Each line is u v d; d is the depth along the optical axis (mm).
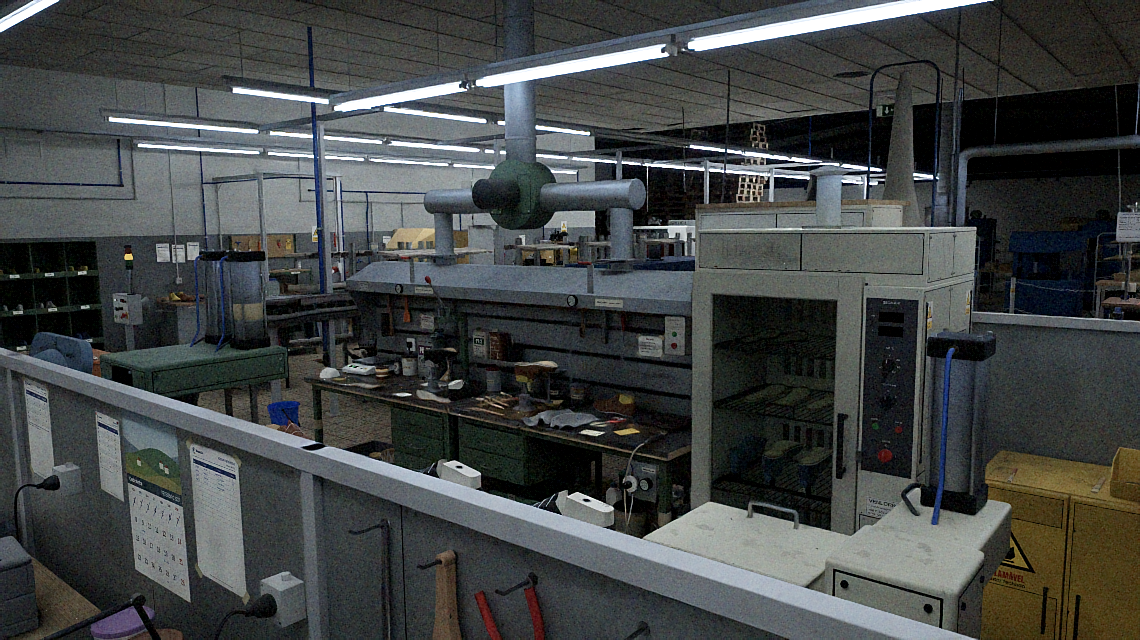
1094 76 10238
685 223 14391
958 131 3161
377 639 1319
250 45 7955
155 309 10129
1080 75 10176
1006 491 2779
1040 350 3109
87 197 9415
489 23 7174
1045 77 10351
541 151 11356
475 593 1121
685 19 7143
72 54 8252
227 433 1547
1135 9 6999
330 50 8217
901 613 970
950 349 1140
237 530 1602
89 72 9212
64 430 2218
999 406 3224
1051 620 2728
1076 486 2753
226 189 10734
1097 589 2631
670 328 3722
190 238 10408
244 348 2420
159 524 1853
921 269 2702
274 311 6939
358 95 4961
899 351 2742
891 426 2786
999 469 2949
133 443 1905
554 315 4498
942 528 1116
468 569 1149
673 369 4015
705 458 3291
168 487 1799
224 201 10724
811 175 8880
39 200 9064
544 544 1016
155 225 10059
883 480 2825
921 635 735
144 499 1896
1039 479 2831
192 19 6913
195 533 1733
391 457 4931
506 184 4427
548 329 4538
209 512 1676
